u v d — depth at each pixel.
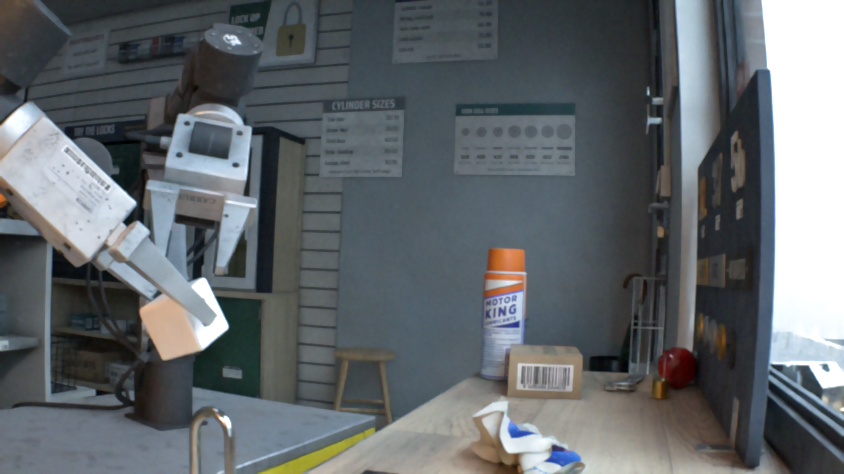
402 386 3.558
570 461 0.649
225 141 0.580
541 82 3.410
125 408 0.942
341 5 3.756
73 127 3.823
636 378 1.305
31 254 1.660
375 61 3.679
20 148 0.386
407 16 3.631
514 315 1.314
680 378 1.200
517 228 3.418
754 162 0.711
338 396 3.223
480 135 3.488
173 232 0.934
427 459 0.735
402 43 3.633
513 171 3.431
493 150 3.465
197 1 4.056
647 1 3.261
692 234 1.400
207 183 0.568
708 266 1.144
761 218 0.677
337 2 3.764
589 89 3.337
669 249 1.822
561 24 3.390
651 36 3.071
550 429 0.893
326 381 3.683
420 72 3.601
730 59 1.323
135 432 0.814
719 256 0.974
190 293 0.436
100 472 0.638
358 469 0.685
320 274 3.718
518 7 3.459
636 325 2.959
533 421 0.943
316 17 3.784
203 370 3.478
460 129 3.519
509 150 3.441
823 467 0.538
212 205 0.577
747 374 0.708
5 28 0.370
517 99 3.444
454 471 0.691
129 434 0.801
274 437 0.857
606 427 0.904
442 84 3.563
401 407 3.554
